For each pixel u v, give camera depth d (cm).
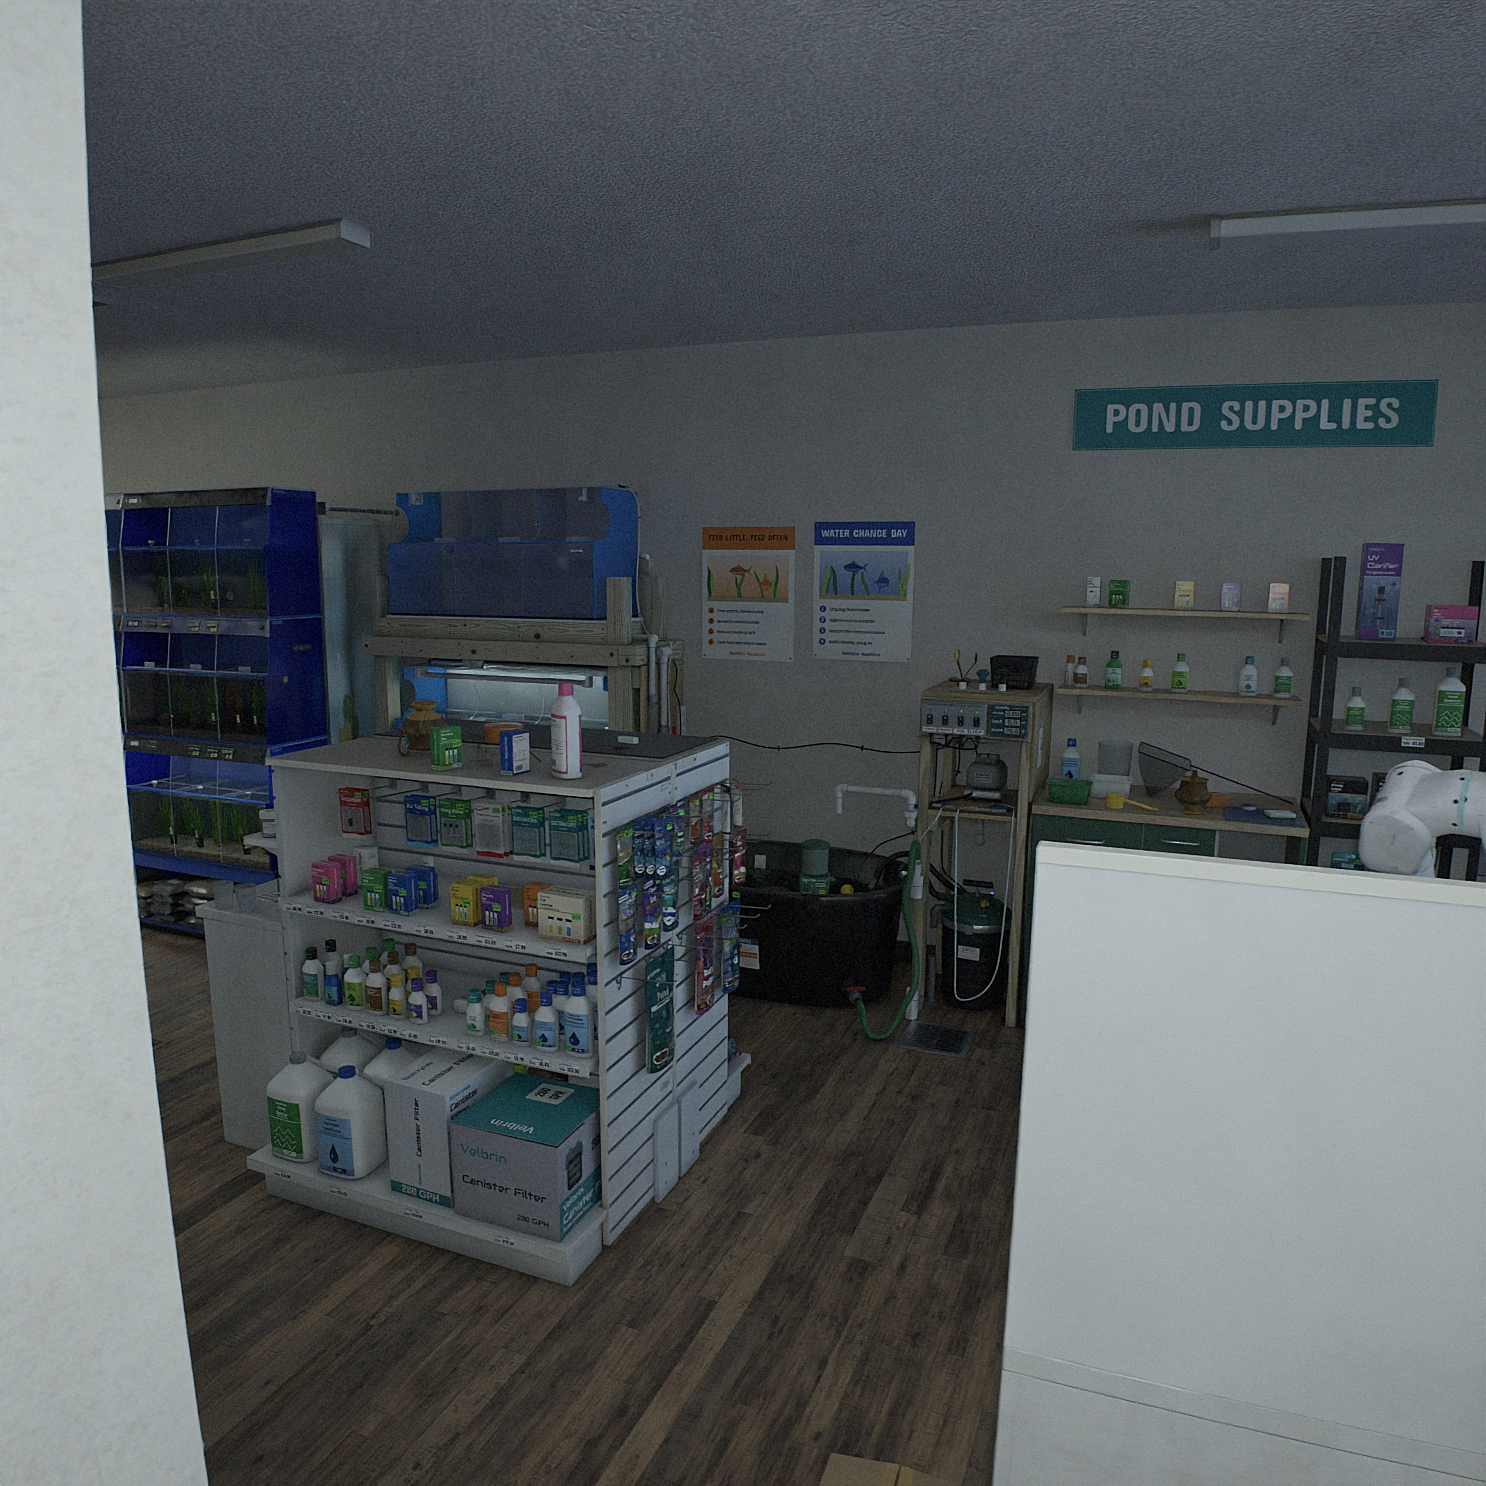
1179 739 436.8
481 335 467.9
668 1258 280.1
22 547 66.8
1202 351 411.6
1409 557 395.7
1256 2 179.1
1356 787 382.9
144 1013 77.7
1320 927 102.6
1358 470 397.7
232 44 197.5
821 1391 233.5
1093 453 432.4
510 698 547.4
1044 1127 116.0
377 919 290.3
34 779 68.7
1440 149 239.0
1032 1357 120.5
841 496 474.0
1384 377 389.6
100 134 238.2
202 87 215.9
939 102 225.7
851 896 423.1
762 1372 239.2
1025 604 451.7
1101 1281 116.2
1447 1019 99.5
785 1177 318.9
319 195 284.6
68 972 71.8
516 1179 266.8
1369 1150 103.8
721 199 290.4
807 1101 365.2
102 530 71.9
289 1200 302.2
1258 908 104.5
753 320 437.6
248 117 232.0
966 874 478.8
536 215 304.2
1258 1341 110.6
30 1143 69.7
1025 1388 121.4
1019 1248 119.2
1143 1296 114.6
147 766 547.4
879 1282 270.9
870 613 476.5
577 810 293.6
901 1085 376.9
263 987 315.3
